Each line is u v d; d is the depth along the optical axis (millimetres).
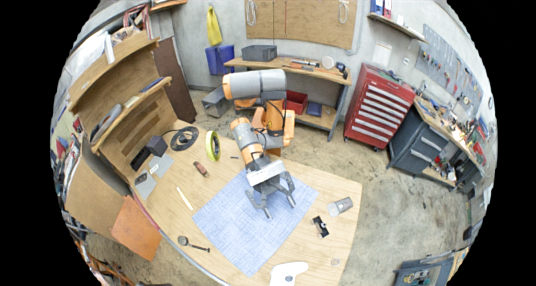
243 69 2077
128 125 453
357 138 1558
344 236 357
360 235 963
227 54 1827
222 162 568
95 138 211
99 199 422
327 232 347
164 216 386
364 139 1516
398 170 1394
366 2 707
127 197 755
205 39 1839
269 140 486
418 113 904
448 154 1109
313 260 315
